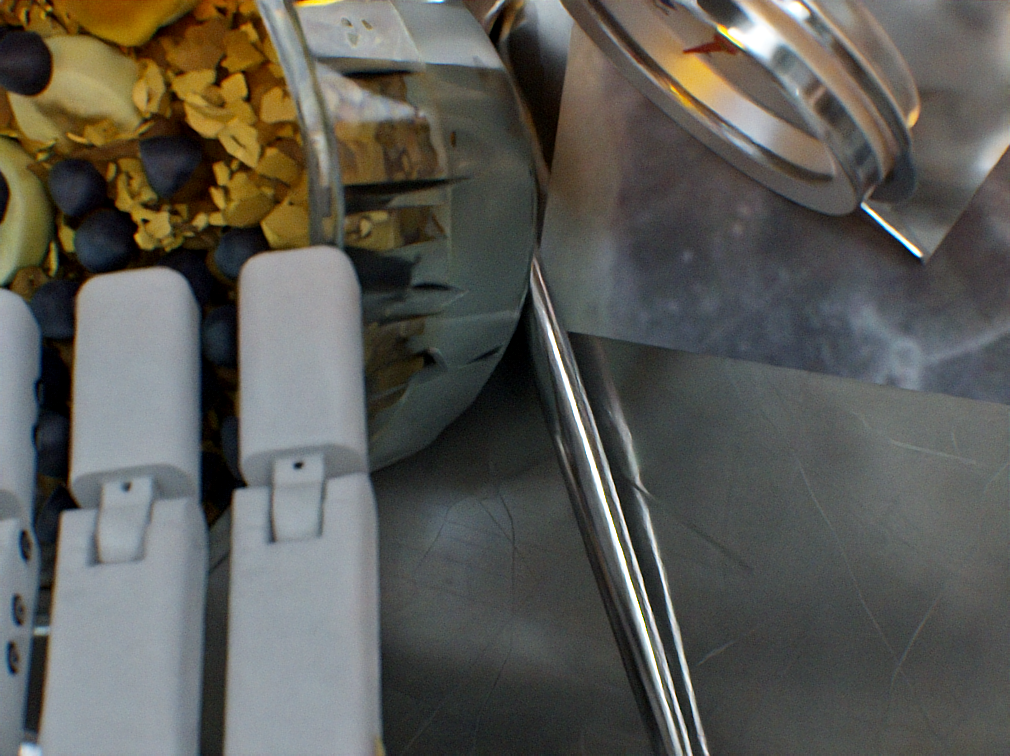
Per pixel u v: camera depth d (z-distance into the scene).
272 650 0.246
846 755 0.355
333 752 0.236
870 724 0.354
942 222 0.346
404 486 0.385
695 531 0.364
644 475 0.367
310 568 0.252
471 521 0.380
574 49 0.370
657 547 0.367
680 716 0.362
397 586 0.386
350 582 0.251
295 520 0.259
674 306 0.364
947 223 0.346
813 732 0.357
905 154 0.305
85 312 0.277
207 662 0.401
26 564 0.267
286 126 0.319
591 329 0.370
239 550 0.256
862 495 0.353
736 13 0.293
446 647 0.382
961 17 0.344
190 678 0.252
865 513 0.353
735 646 0.362
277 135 0.320
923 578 0.350
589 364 0.371
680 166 0.363
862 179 0.309
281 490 0.262
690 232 0.363
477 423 0.379
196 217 0.324
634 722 0.369
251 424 0.266
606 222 0.368
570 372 0.363
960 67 0.344
